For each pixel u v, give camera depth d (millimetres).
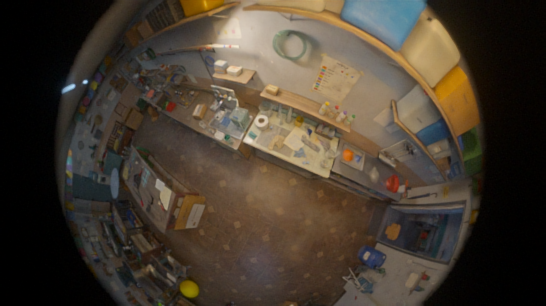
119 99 1655
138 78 1636
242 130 1562
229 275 1602
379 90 618
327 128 1326
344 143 1408
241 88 1418
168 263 1364
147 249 1131
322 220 1949
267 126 1481
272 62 888
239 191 2118
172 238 1771
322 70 762
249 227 1937
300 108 1087
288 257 1755
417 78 200
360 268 1339
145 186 1368
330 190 2102
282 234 1898
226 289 1458
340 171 1339
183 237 1807
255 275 1626
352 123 1115
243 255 1768
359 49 458
